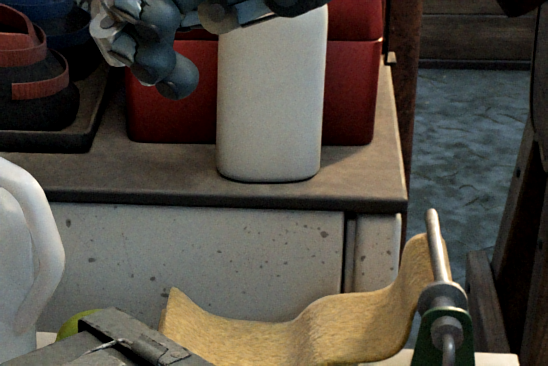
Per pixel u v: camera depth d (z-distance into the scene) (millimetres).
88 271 1349
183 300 1221
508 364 1216
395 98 1827
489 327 2483
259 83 1268
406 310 1109
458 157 3956
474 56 4588
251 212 1300
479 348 2537
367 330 1149
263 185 1305
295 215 1295
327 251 1305
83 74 1585
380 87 1530
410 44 1804
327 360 1118
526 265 2607
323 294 1323
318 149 1308
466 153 3980
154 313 1357
